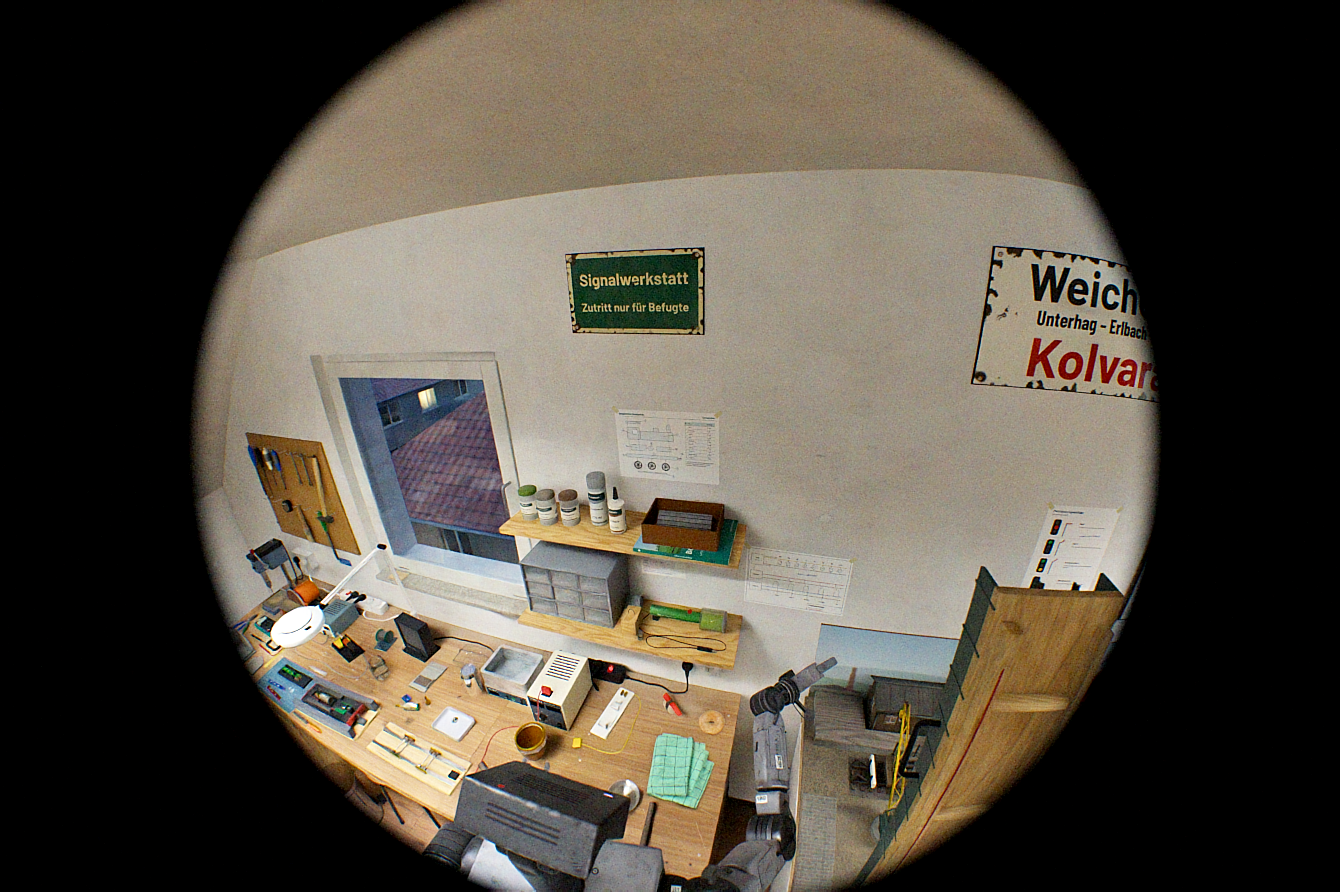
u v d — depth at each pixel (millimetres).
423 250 1155
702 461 1160
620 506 1140
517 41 313
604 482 1179
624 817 506
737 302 985
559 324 1127
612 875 537
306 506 1788
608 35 320
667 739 1285
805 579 1210
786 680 1103
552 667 1409
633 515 1259
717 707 1408
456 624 1780
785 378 1020
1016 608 431
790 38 327
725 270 966
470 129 517
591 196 982
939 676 1208
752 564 1240
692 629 1274
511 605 1625
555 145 629
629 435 1192
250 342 1534
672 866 947
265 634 1629
